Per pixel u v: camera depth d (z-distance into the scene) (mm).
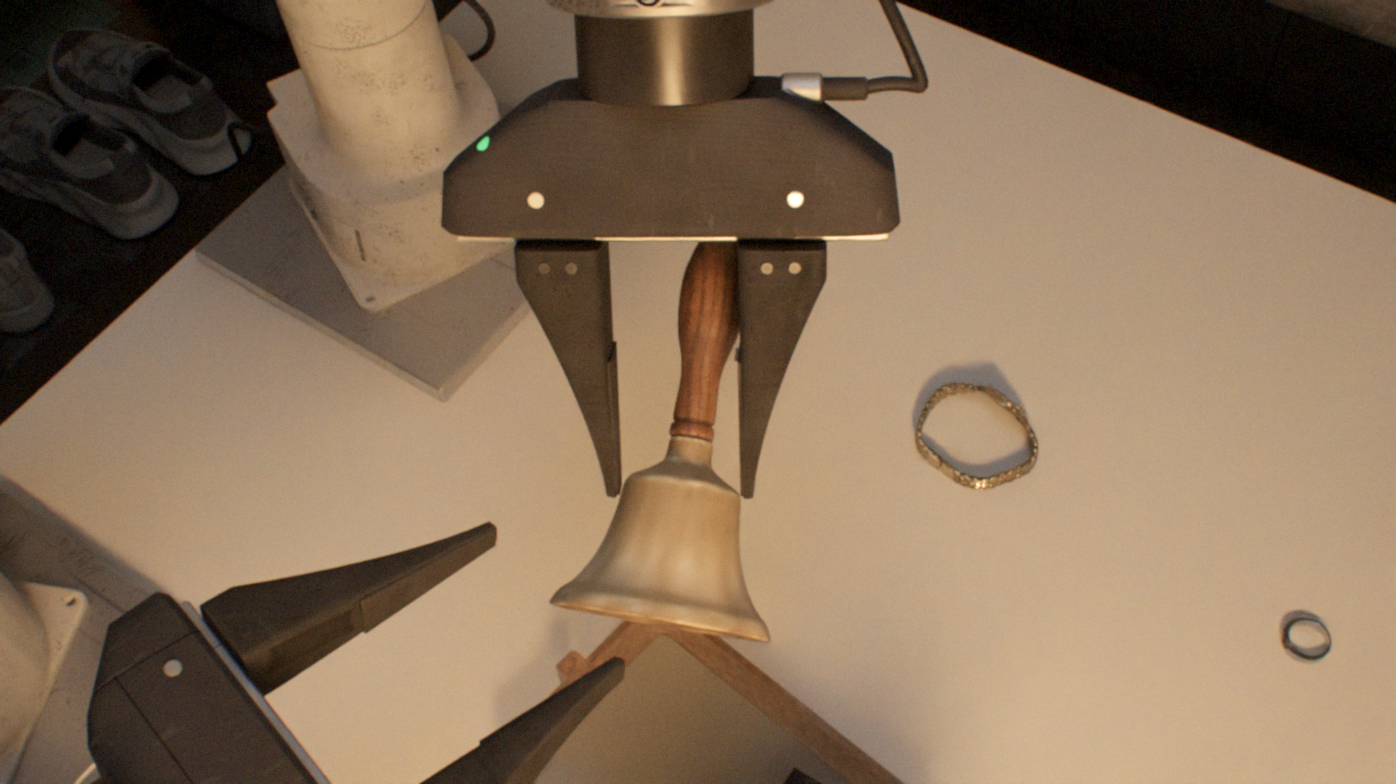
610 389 554
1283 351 894
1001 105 1017
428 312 926
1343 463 849
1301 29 1742
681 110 500
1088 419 875
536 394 906
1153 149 987
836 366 905
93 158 1841
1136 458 859
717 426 886
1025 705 780
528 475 874
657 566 544
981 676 790
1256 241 940
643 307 938
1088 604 810
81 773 772
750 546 841
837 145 502
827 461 869
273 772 472
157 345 942
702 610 534
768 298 530
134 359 937
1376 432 859
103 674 493
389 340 916
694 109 499
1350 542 822
